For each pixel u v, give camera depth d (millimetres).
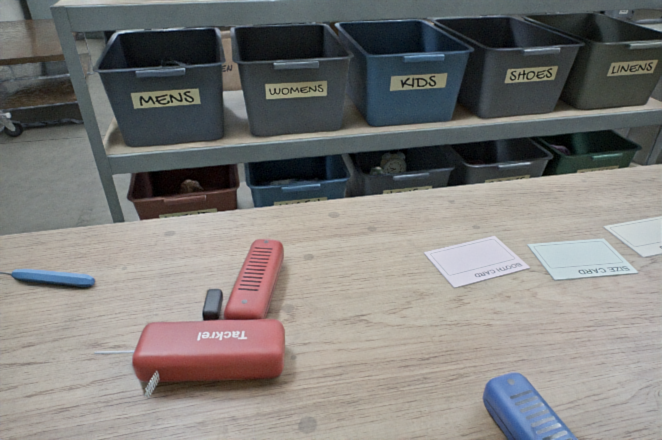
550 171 2078
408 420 352
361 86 1744
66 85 3300
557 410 359
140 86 1468
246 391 372
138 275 486
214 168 2202
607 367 393
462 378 383
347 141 1683
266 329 385
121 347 408
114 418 352
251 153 1630
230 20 1393
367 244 532
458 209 594
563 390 374
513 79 1730
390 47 2075
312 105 1627
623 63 1789
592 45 1749
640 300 459
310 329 426
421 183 1886
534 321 435
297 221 570
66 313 441
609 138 2191
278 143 1631
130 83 1456
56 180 2517
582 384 379
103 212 2260
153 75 1433
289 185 1749
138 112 1515
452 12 1517
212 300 425
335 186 1804
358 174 1899
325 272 492
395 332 423
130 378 381
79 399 365
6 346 408
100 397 367
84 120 1453
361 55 1661
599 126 1880
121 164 1554
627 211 591
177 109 1538
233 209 1784
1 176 2550
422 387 376
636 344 413
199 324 389
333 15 1446
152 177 2111
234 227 559
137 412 356
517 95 1777
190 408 359
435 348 408
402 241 537
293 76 1553
